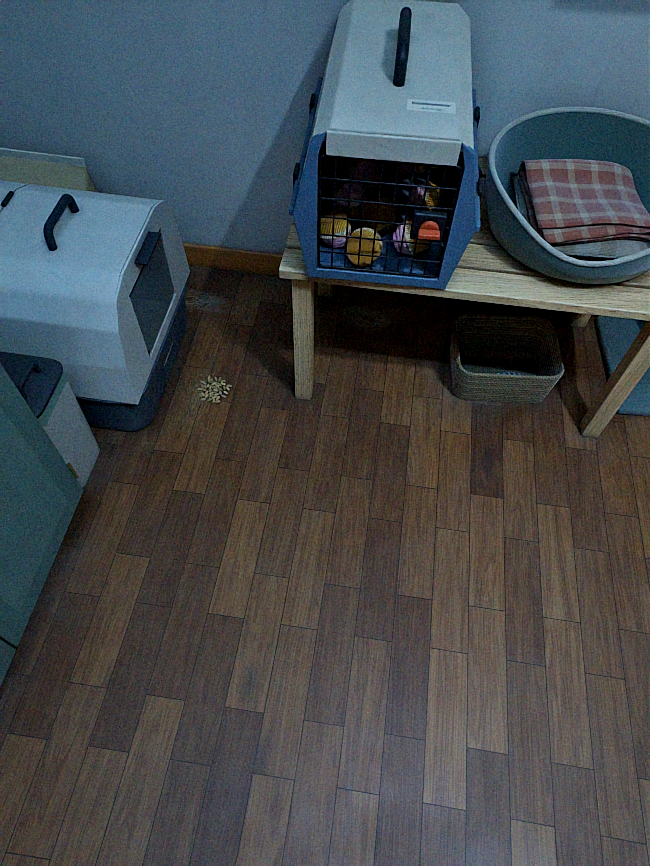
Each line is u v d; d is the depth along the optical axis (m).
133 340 1.171
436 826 0.979
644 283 1.098
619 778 1.023
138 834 0.965
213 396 1.430
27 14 1.219
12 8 1.215
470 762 1.030
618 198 1.114
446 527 1.265
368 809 0.990
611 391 1.260
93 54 1.262
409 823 0.981
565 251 1.092
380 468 1.339
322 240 1.128
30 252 1.107
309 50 1.193
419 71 0.947
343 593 1.183
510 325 1.468
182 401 1.427
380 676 1.101
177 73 1.267
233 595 1.176
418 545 1.241
